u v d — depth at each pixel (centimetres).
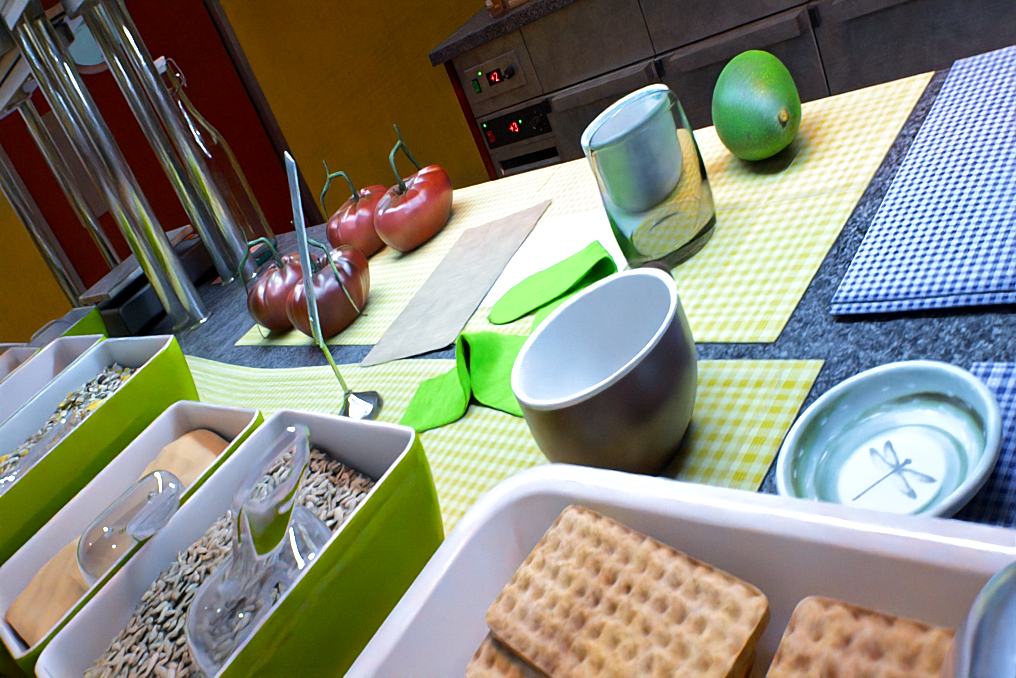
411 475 43.6
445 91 423.4
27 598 62.4
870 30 181.0
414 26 411.2
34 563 66.5
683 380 44.8
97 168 137.9
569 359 52.8
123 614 51.8
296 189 66.1
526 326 71.3
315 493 50.5
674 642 30.3
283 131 365.6
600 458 44.5
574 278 70.8
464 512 55.2
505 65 261.5
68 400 89.5
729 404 48.8
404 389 75.1
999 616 20.7
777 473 39.0
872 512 29.2
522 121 269.2
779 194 64.9
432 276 93.7
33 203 301.7
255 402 94.5
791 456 39.7
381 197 112.6
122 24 131.3
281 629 39.0
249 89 359.7
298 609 39.5
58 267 190.7
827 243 56.0
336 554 40.8
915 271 47.7
